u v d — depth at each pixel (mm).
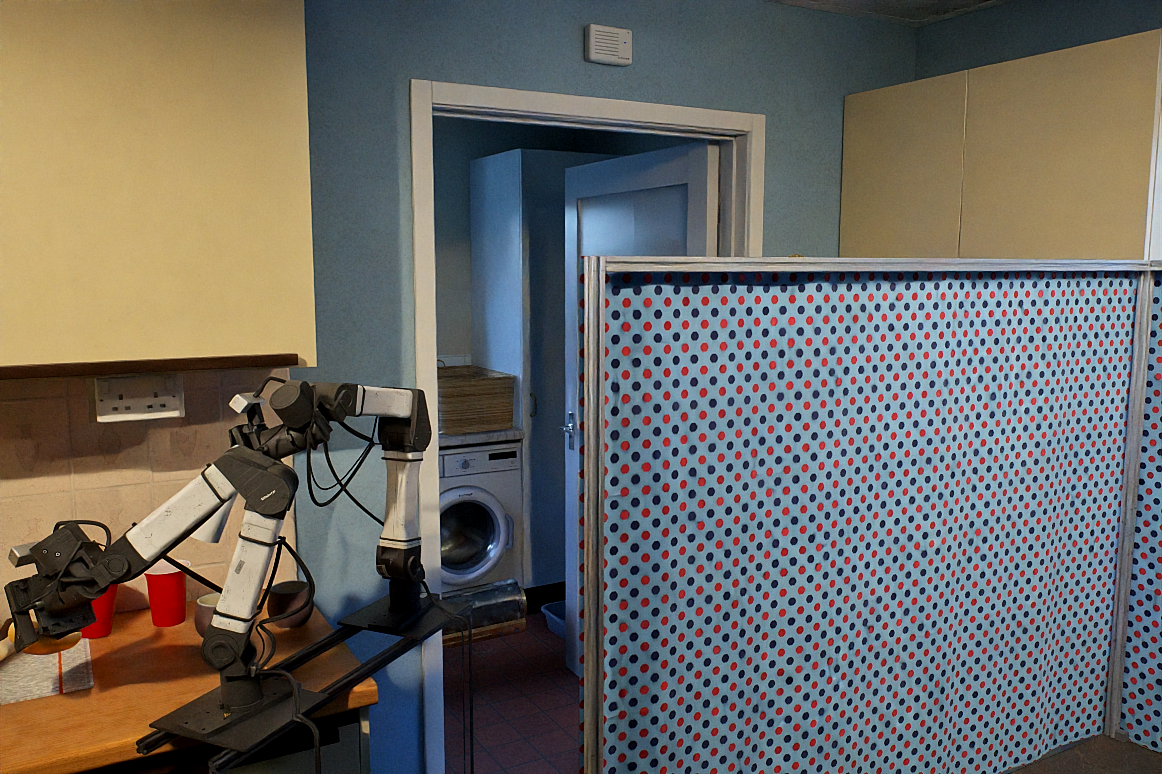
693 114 2597
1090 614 1830
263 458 1503
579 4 2405
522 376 4272
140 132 1669
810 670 1460
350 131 2156
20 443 1894
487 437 4190
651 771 1328
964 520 1615
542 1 2354
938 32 2926
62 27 1594
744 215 2745
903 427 1509
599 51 2410
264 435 1630
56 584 1468
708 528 1335
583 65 2429
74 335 1653
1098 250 2208
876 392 1472
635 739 1315
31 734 1496
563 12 2385
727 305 1306
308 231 1831
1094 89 2193
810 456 1412
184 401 2037
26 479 1906
